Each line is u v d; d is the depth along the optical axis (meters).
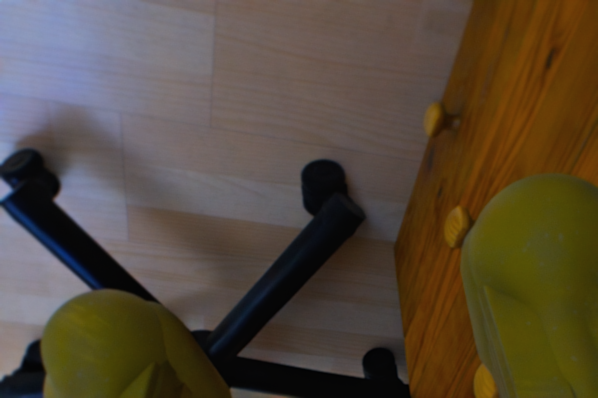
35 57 0.726
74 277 0.977
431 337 0.675
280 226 0.917
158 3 0.687
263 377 0.977
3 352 1.099
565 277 0.074
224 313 1.046
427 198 0.739
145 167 0.838
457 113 0.660
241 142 0.815
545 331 0.074
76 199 0.871
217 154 0.827
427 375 0.676
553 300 0.075
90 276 0.815
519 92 0.509
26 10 0.688
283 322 1.066
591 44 0.405
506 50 0.544
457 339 0.596
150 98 0.767
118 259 0.953
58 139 0.803
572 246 0.074
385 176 0.860
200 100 0.771
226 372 0.936
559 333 0.073
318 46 0.727
